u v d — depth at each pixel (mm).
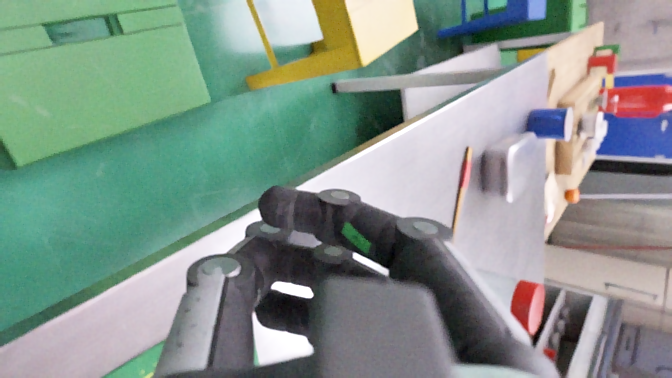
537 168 1078
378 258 118
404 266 103
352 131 1625
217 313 100
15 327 249
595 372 2445
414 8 1874
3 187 799
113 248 971
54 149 486
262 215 136
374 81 1359
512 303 492
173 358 86
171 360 86
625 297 2999
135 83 549
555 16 2035
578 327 3314
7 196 805
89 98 508
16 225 822
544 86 1039
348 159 457
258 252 135
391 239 115
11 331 246
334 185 441
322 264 137
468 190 731
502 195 752
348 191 140
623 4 3210
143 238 1024
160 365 87
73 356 260
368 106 1688
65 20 481
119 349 282
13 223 817
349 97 1586
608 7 3280
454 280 88
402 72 1858
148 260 304
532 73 947
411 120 581
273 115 1303
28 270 846
